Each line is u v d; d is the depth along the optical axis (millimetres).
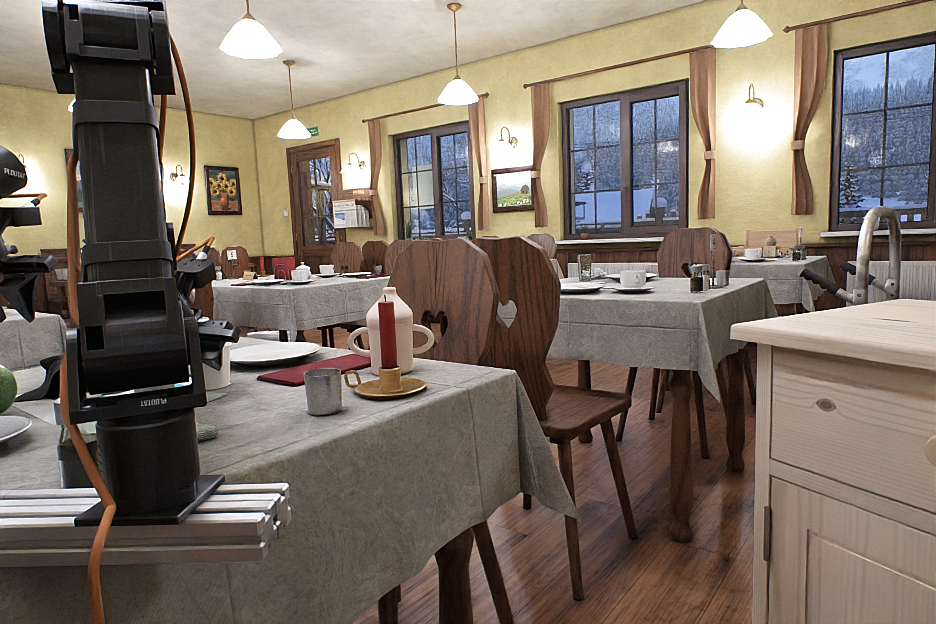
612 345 1840
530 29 5181
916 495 565
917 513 565
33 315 822
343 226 7173
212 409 778
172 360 415
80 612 450
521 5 4628
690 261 2837
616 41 5169
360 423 692
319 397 722
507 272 1566
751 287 2131
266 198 8454
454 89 4537
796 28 4265
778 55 4448
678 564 1729
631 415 3130
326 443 640
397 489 716
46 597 434
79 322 393
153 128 467
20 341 1957
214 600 526
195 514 405
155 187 449
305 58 5731
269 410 762
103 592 462
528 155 5827
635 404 3324
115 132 450
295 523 599
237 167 8264
